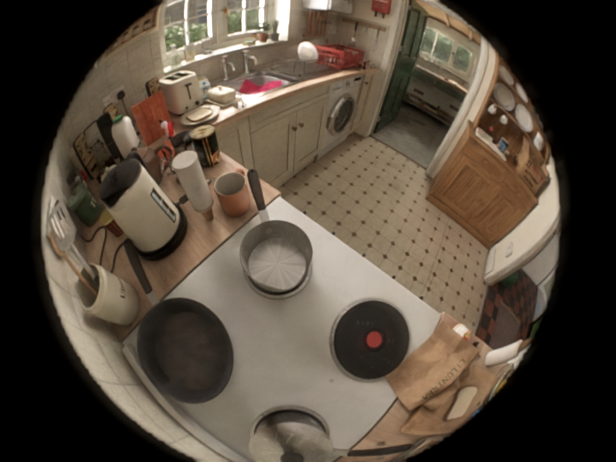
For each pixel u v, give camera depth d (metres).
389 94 1.968
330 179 1.907
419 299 0.434
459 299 1.310
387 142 2.380
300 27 1.289
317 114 1.461
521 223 1.133
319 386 0.325
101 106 0.600
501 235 1.385
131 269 0.418
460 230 1.701
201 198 0.421
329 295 0.435
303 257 0.467
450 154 1.717
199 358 0.323
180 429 0.198
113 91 0.597
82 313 0.223
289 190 1.795
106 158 0.546
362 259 0.488
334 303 0.425
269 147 1.274
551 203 0.609
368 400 0.305
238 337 0.370
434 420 0.232
